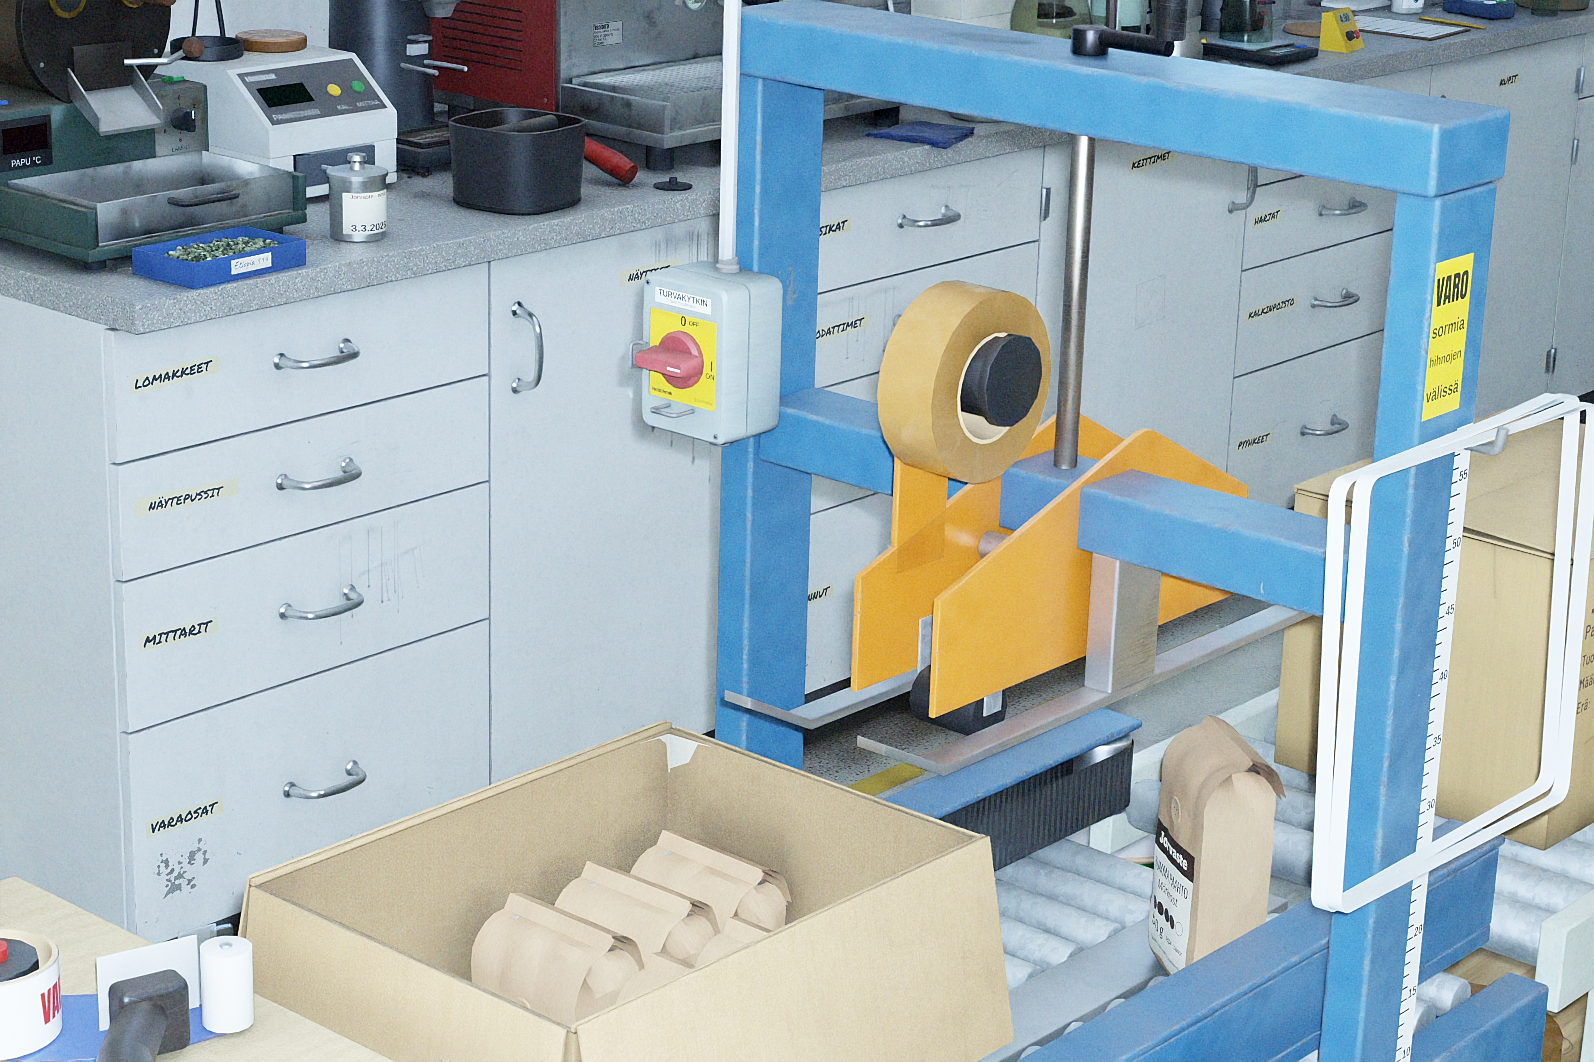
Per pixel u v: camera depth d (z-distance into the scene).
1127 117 2.203
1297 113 2.110
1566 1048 3.243
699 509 4.269
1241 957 2.376
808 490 2.600
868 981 2.036
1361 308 5.525
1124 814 2.985
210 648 3.652
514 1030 1.871
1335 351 5.489
